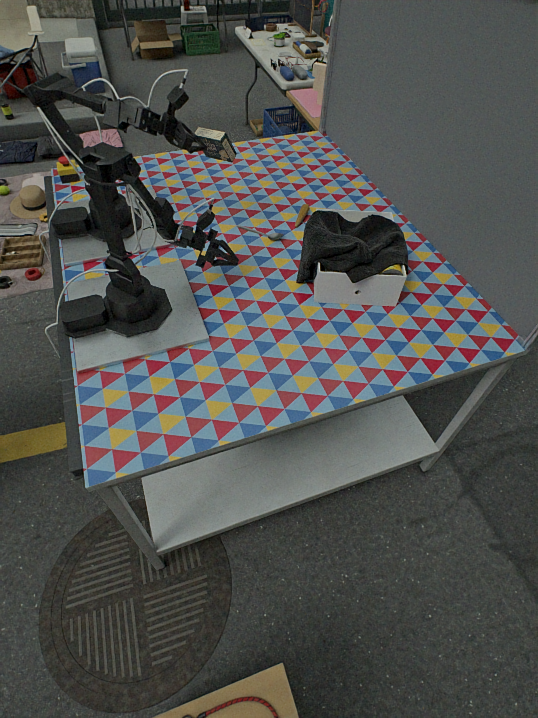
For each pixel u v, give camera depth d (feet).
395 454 5.578
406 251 4.273
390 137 5.170
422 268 4.688
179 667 4.732
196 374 3.721
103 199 3.179
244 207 5.326
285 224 5.127
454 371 3.818
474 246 4.348
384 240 4.281
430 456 5.695
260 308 4.241
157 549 4.783
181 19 18.194
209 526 4.952
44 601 5.090
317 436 5.709
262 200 5.433
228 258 4.113
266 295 4.359
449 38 3.997
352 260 4.003
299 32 11.130
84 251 4.644
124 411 3.473
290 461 5.478
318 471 5.404
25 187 9.861
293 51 10.285
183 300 4.219
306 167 5.974
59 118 4.225
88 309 3.864
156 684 4.636
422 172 4.795
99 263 4.595
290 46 10.500
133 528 4.029
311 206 5.379
